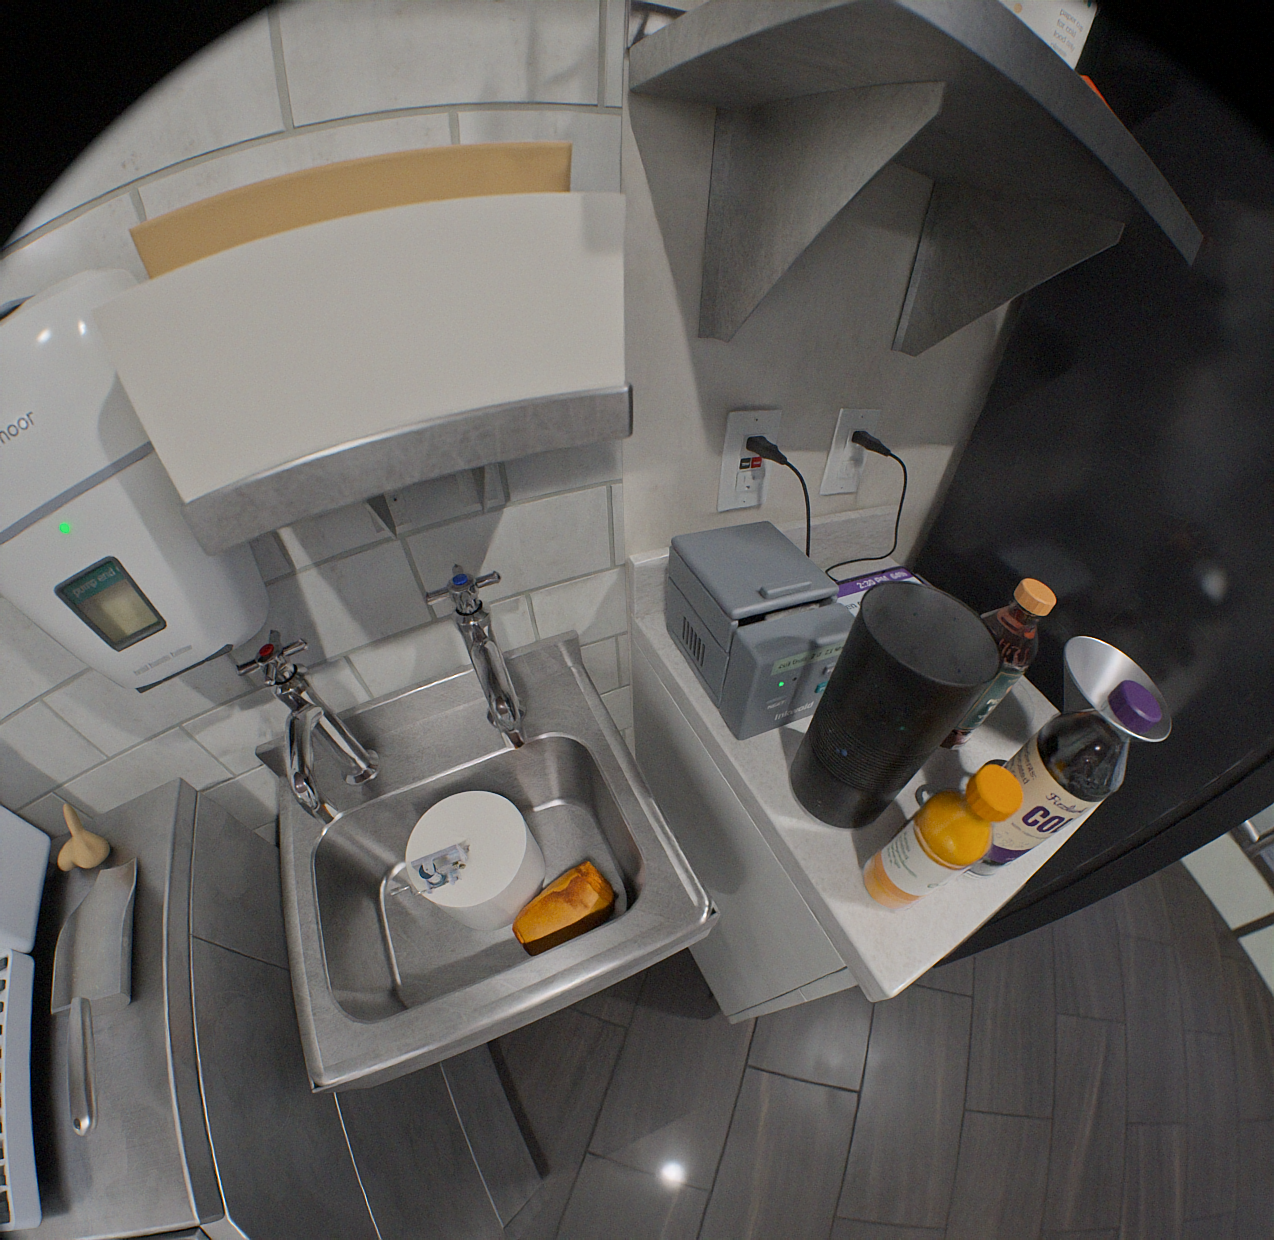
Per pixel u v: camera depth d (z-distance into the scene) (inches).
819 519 23.12
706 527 20.92
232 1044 10.79
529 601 19.31
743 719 16.88
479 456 8.84
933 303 14.52
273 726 16.60
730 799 19.31
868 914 14.51
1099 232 8.07
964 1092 38.27
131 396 4.30
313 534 12.53
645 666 23.27
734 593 15.49
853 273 13.63
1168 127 5.67
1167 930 47.85
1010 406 18.96
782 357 15.67
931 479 25.34
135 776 13.76
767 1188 33.48
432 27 3.88
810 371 16.63
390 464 7.99
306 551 12.78
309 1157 11.22
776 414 17.38
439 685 19.26
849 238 12.40
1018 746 19.12
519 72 5.56
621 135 7.78
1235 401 10.03
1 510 4.12
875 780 13.37
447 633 18.30
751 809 17.70
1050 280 13.85
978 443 21.56
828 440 19.93
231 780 17.06
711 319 13.27
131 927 9.42
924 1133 36.09
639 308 12.26
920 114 4.85
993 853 13.68
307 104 4.15
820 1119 37.20
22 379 3.18
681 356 14.16
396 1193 14.35
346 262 4.96
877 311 15.31
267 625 13.66
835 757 13.69
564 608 20.48
